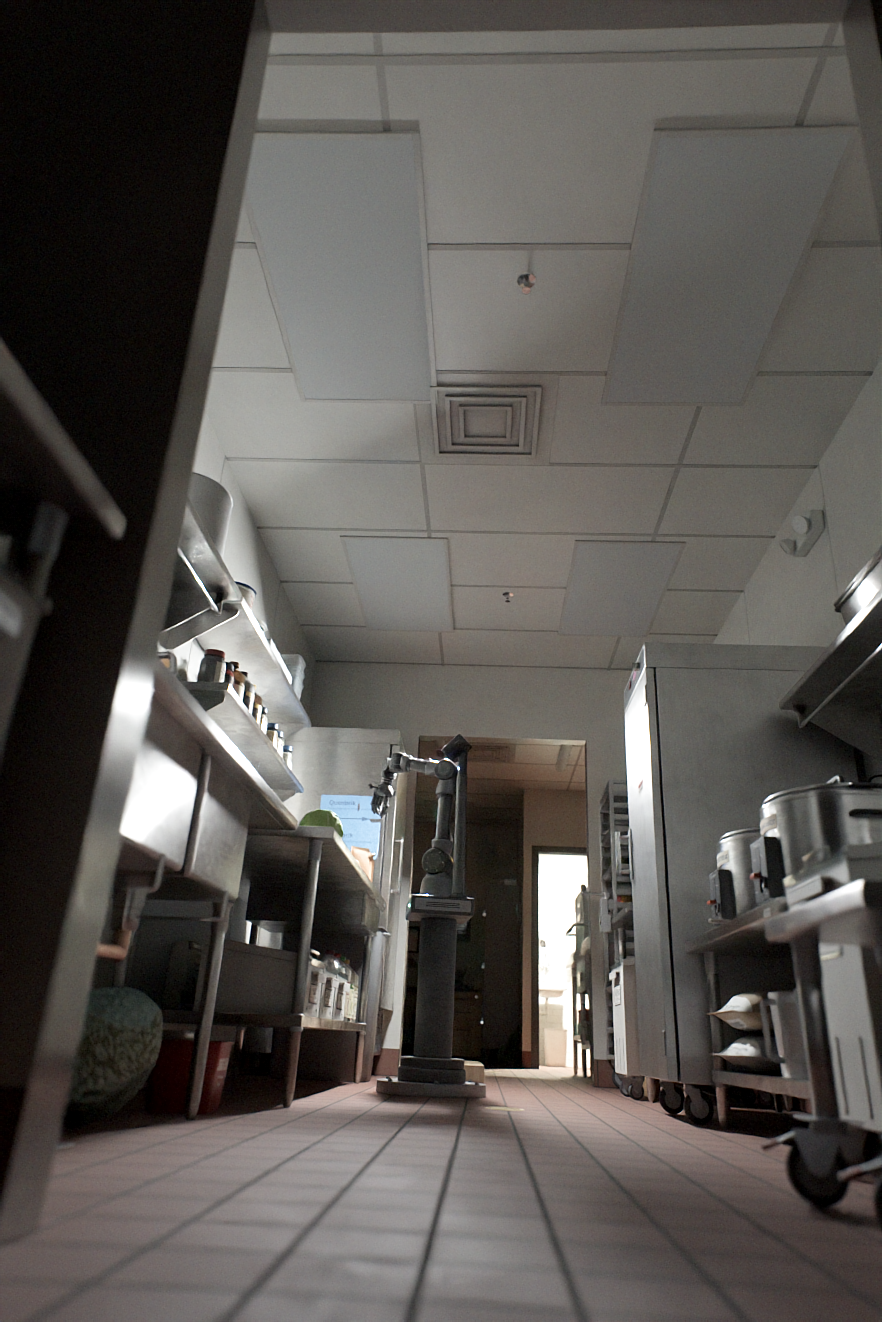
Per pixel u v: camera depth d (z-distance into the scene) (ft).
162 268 4.933
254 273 10.415
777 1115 12.173
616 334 10.979
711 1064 9.818
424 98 8.427
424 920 13.207
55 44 5.731
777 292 10.303
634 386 11.825
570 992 33.616
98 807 3.742
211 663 11.276
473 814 34.771
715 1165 6.272
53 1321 2.382
